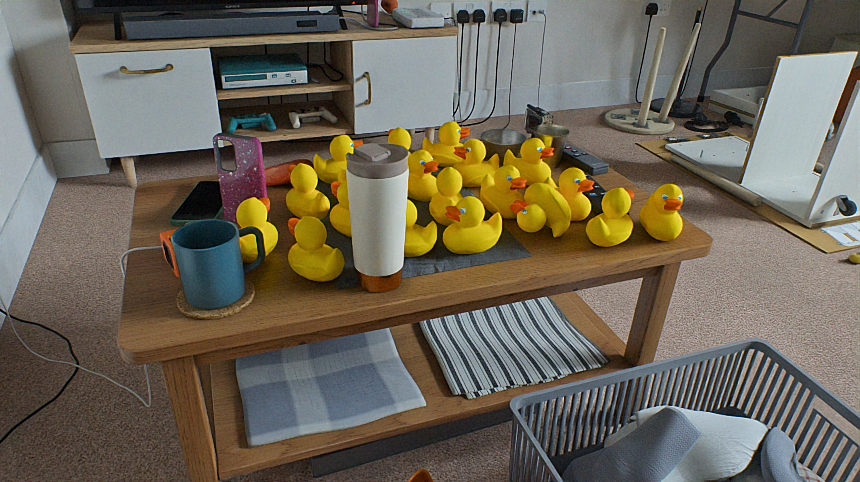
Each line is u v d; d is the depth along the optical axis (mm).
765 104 2018
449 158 1197
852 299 1603
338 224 954
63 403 1216
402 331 1208
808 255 1792
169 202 1062
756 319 1516
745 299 1589
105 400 1226
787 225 1937
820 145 2200
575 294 1361
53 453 1111
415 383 1076
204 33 1867
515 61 2708
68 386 1256
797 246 1836
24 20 1866
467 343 1173
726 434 895
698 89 3113
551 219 981
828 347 1430
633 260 944
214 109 1970
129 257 907
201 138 2000
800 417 1039
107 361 1324
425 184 1062
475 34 2584
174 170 2186
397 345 1171
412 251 902
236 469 918
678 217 978
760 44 3125
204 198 1056
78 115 2043
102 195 2002
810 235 1885
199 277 763
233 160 2278
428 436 1136
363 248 810
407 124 2223
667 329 1472
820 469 1015
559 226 977
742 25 3029
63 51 1940
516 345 1173
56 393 1239
